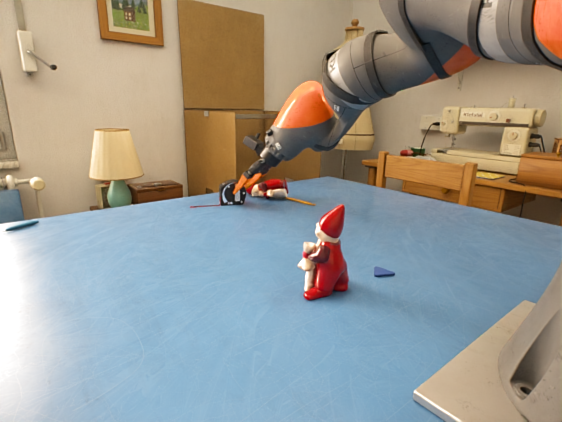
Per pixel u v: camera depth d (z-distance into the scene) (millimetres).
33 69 1408
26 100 1477
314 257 547
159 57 1748
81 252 714
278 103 2236
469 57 620
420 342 464
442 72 654
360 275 643
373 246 778
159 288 583
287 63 2207
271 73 2154
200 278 619
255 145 1002
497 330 473
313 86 879
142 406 357
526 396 349
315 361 424
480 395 366
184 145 1928
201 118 1708
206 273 637
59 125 1565
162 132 1841
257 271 649
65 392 373
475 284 620
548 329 347
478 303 560
